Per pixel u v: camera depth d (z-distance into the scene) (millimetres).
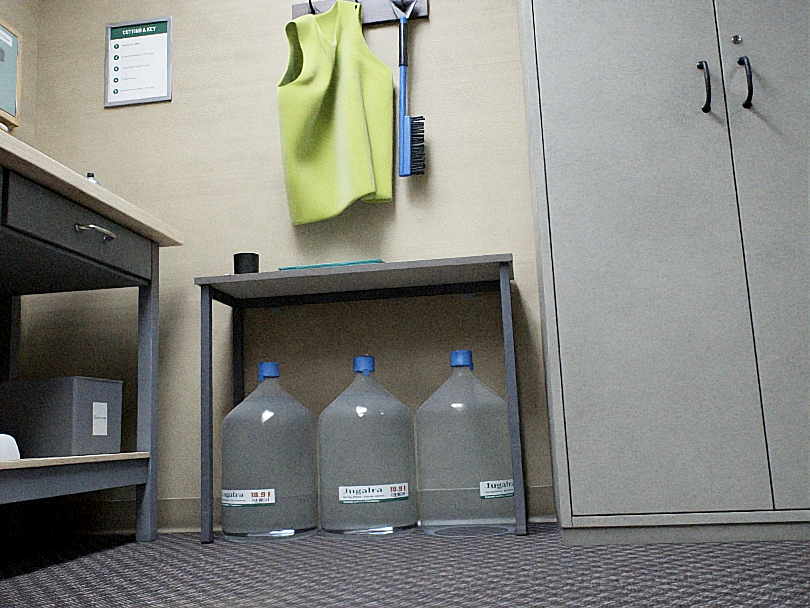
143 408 2199
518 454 1949
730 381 1726
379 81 2406
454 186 2380
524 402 2246
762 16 1843
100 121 2606
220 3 2606
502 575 1418
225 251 2463
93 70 2641
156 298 2274
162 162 2546
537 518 2184
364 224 2406
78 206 1893
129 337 2468
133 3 2658
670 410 1736
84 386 1983
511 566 1506
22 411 1956
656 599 1172
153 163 2551
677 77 1852
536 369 2256
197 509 2342
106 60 2628
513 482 1941
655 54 1869
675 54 1861
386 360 2328
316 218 2357
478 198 2363
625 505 1719
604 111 1866
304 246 2425
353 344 2351
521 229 2327
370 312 2359
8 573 1698
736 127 1812
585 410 1764
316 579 1462
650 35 1878
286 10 2564
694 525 1698
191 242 2486
